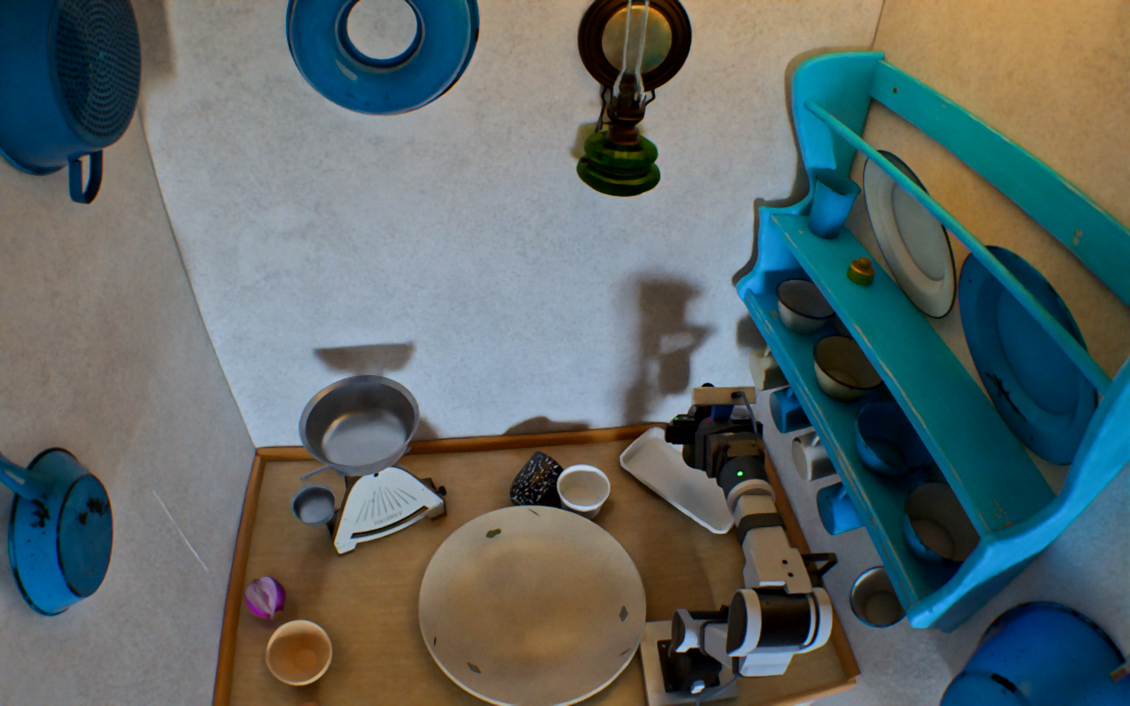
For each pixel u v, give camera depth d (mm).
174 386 802
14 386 436
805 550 1062
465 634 912
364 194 832
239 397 1048
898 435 775
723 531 1086
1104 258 444
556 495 1150
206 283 877
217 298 900
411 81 687
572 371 1137
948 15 614
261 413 1084
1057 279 519
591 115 809
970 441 578
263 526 1034
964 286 599
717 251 1003
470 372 1099
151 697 593
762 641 538
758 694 871
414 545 1043
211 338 950
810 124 817
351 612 933
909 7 682
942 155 679
